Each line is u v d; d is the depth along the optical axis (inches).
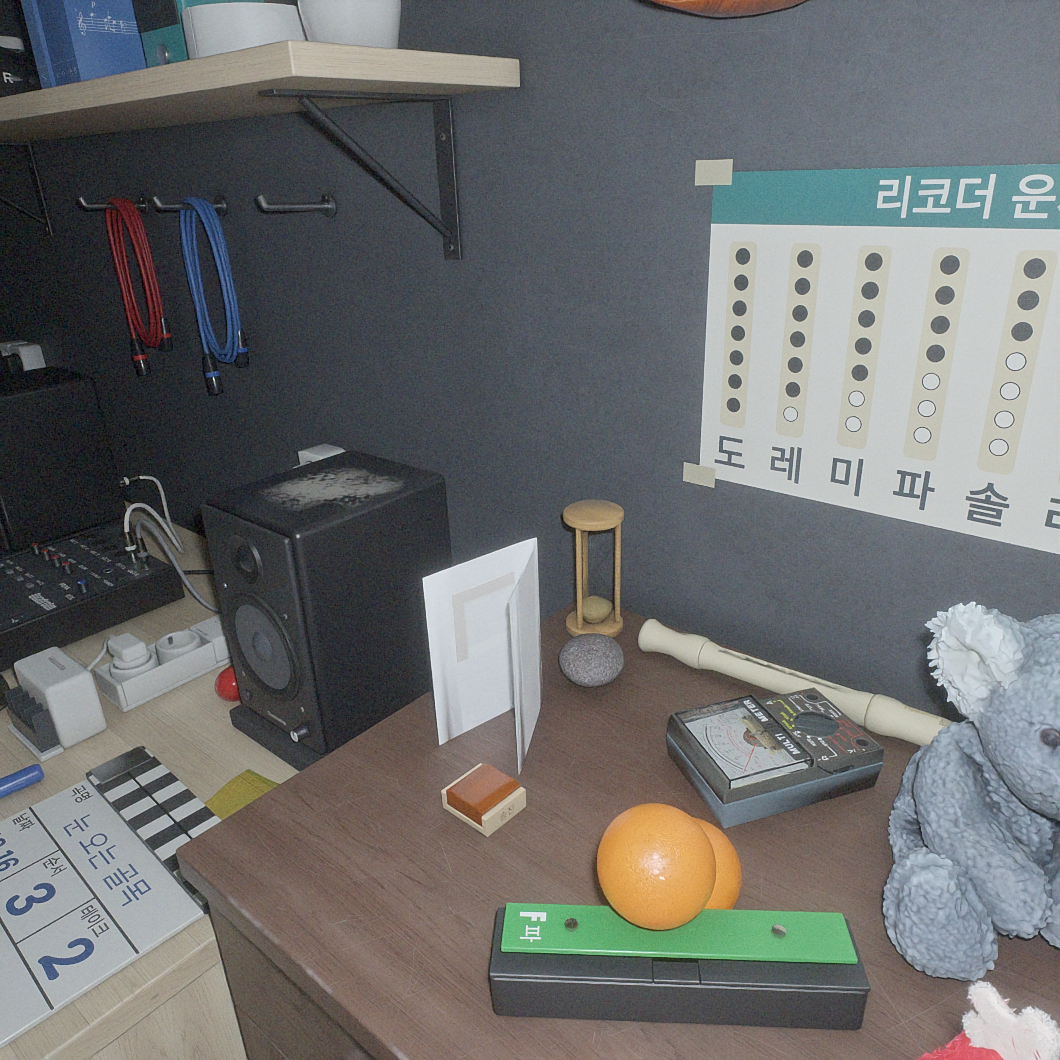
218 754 33.81
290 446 47.17
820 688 26.69
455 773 25.04
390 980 18.75
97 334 58.59
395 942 19.67
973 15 20.46
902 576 26.41
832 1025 17.22
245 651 32.69
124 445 61.96
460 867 21.69
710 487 29.94
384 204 35.85
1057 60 19.71
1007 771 17.95
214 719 35.99
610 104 27.49
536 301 32.25
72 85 30.75
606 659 28.25
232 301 42.92
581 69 27.74
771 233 25.39
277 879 21.55
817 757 23.15
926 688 27.15
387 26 26.63
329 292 40.29
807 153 24.02
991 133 21.02
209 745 34.36
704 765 23.03
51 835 29.65
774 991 16.94
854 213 23.67
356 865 21.88
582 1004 17.49
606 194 28.70
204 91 26.26
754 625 30.71
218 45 28.29
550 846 22.24
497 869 21.58
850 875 20.98
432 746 26.25
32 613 41.20
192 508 58.05
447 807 23.53
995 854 18.50
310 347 42.78
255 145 40.19
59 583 44.15
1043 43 19.77
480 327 34.62
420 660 34.08
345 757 25.91
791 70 23.56
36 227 59.21
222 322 47.44
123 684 36.26
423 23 31.31
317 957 19.37
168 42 31.63
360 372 40.80
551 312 31.95
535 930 17.72
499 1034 17.50
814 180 24.07
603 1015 17.59
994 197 21.37
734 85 24.71
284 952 19.62
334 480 32.39
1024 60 20.11
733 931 17.52
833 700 26.37
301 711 31.36
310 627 29.46
